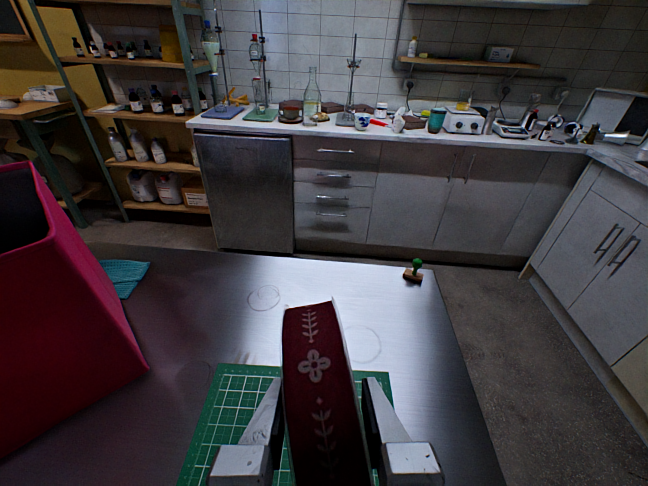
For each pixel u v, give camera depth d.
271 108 1.887
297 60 1.843
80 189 2.279
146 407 0.442
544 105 1.883
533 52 1.722
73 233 0.469
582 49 1.695
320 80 1.901
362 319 0.595
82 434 0.410
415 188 1.709
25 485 0.363
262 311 0.601
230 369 0.493
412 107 1.953
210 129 1.625
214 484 0.077
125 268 0.678
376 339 0.557
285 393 0.104
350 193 1.762
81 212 2.437
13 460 0.383
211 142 1.600
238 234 1.972
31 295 0.310
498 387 1.361
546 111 1.903
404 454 0.083
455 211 1.778
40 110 1.824
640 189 1.233
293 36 1.769
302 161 1.665
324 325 0.124
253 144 1.587
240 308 0.605
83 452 0.393
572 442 1.187
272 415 0.101
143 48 1.872
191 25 1.777
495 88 1.848
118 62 1.651
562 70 1.763
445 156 1.582
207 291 0.639
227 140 1.586
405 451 0.084
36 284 0.309
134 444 0.403
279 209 1.825
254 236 1.971
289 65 1.863
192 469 0.381
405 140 1.509
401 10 1.641
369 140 1.563
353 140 1.570
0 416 0.349
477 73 1.807
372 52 1.786
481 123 1.532
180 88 1.999
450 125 1.548
